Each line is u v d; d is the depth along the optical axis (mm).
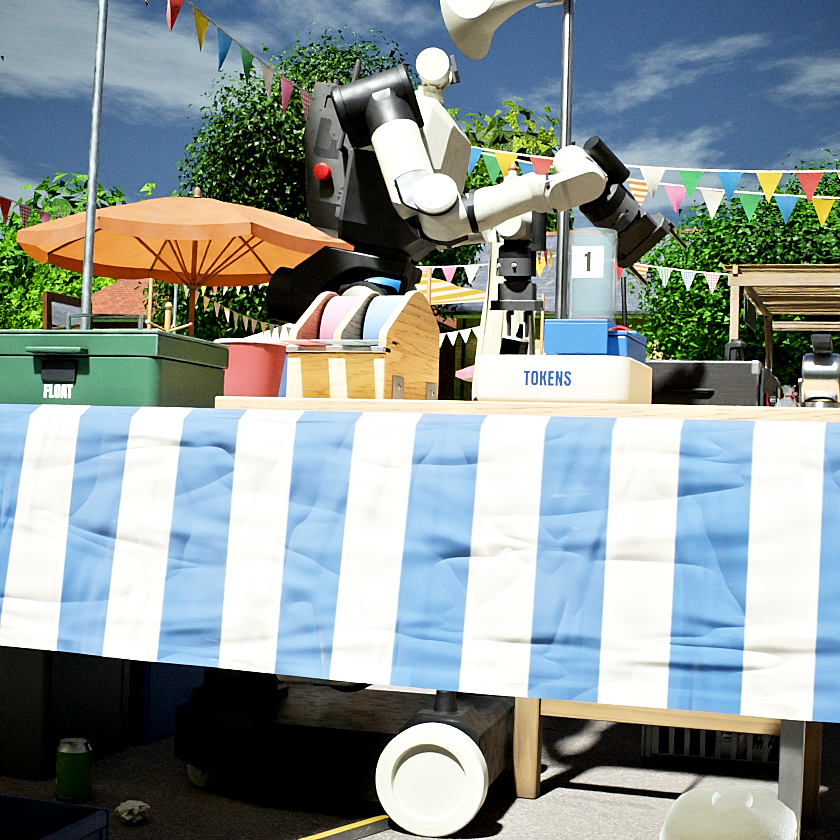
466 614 907
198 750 2606
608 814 2567
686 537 874
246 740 2537
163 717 3115
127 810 2354
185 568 986
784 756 2282
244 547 976
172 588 985
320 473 963
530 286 3065
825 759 3117
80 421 1038
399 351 1317
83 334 1216
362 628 924
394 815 2380
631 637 877
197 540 988
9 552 1033
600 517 894
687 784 2835
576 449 906
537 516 907
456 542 919
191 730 2619
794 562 845
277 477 975
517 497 913
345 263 2682
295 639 947
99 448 1027
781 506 855
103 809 1721
